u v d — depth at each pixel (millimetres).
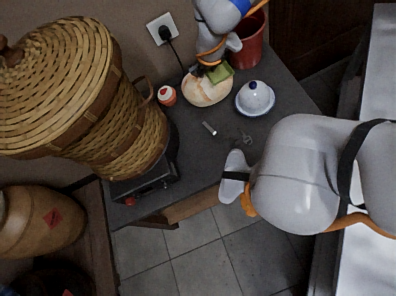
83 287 1044
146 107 649
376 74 690
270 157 192
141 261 1209
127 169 647
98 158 568
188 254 1152
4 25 598
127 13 680
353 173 608
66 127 390
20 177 1160
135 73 871
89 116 403
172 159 746
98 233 1266
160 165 678
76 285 1012
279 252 1038
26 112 395
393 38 718
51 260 1288
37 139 390
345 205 614
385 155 123
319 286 830
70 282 992
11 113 400
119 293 1179
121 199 696
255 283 1020
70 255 1265
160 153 679
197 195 1110
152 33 749
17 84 401
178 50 852
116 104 481
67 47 421
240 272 1054
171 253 1179
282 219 173
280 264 1019
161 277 1148
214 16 394
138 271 1193
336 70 1292
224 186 359
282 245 1045
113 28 702
